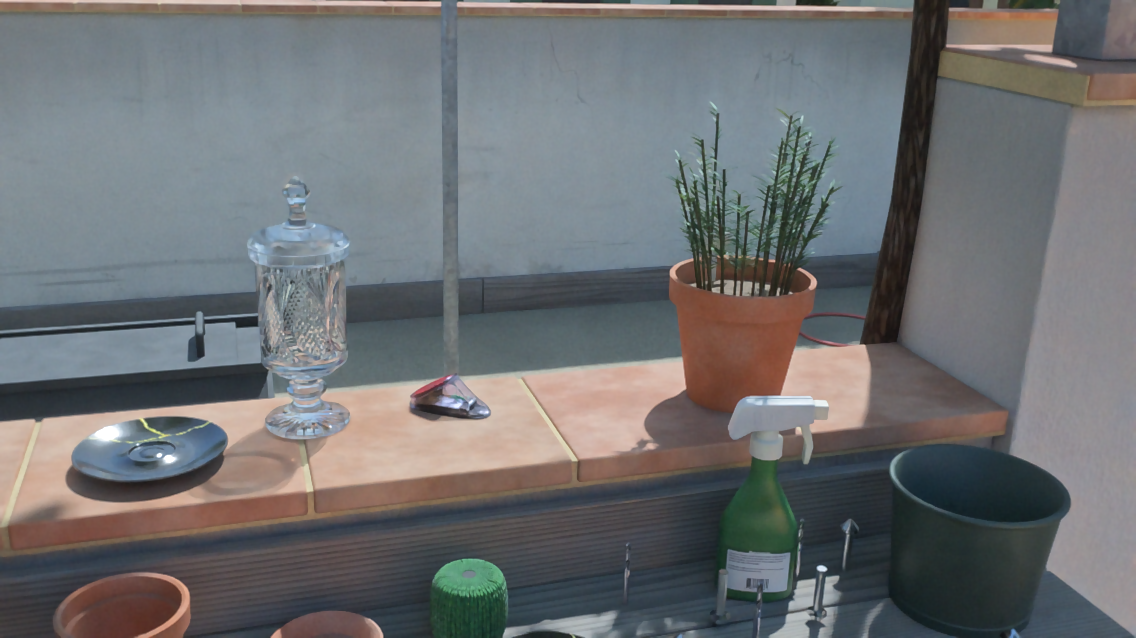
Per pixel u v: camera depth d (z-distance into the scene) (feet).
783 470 4.157
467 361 13.459
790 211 3.917
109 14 12.725
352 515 3.679
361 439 3.890
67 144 13.035
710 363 4.137
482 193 14.756
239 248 14.028
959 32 16.141
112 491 3.487
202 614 3.516
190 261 13.897
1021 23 16.406
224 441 3.719
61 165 13.089
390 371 13.082
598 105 14.846
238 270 14.113
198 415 4.044
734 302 3.963
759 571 3.761
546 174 14.940
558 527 3.813
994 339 4.382
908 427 4.186
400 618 3.661
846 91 15.897
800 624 3.699
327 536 3.576
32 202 13.125
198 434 3.816
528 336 14.357
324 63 13.612
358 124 13.974
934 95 4.634
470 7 13.859
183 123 13.346
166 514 3.414
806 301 4.058
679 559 4.013
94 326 5.399
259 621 3.585
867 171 16.432
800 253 4.018
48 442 3.799
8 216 13.095
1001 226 4.295
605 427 4.049
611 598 3.808
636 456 3.862
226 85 13.354
